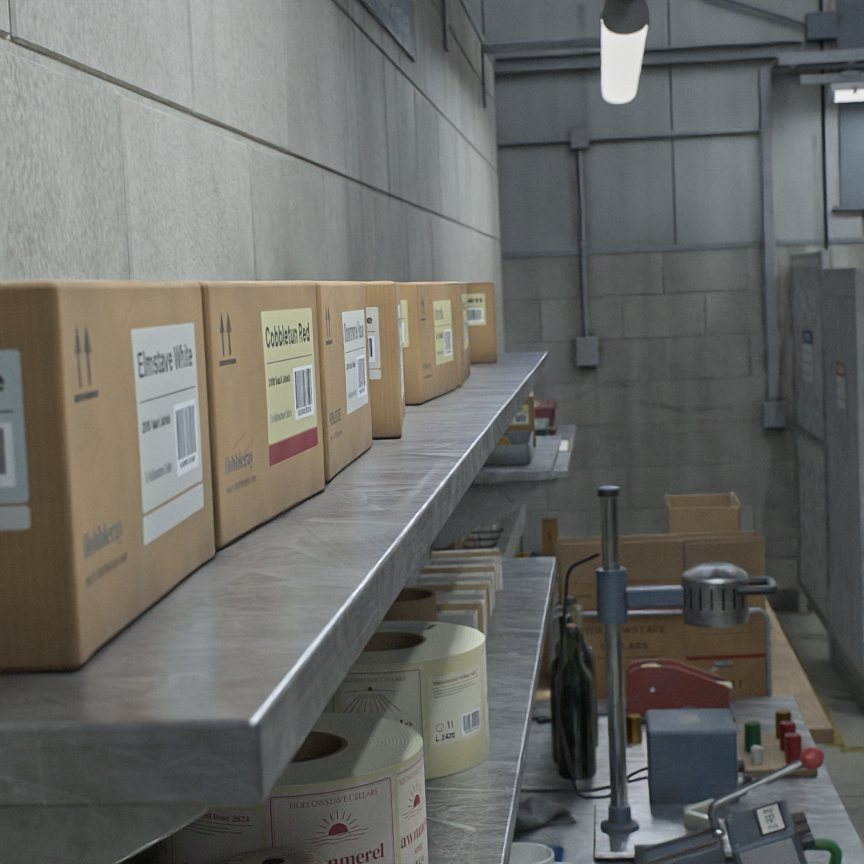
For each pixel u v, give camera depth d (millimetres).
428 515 805
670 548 3938
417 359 1500
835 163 8977
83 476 479
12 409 462
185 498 612
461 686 1468
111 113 1205
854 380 6935
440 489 871
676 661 3707
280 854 1058
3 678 466
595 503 9268
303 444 829
